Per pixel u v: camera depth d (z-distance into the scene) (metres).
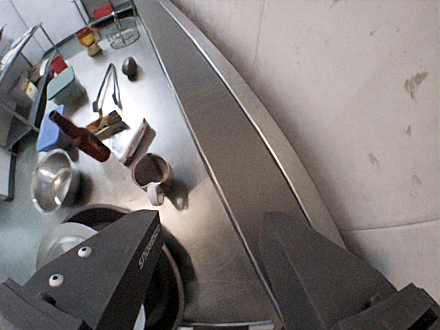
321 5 0.068
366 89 0.074
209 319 0.323
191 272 0.372
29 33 1.096
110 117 0.491
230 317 0.325
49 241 0.247
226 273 0.371
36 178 0.384
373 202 0.095
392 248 0.080
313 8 0.075
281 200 0.128
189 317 0.325
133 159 0.483
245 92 0.167
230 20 0.170
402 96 0.053
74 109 0.571
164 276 0.366
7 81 1.201
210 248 0.395
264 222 0.091
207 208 0.432
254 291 0.351
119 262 0.050
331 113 0.110
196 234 0.408
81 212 0.367
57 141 0.427
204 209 0.431
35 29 1.159
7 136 1.223
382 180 0.084
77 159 0.487
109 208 0.370
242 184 0.133
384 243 0.088
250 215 0.124
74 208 0.426
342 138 0.109
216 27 0.212
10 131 1.219
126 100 0.569
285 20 0.103
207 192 0.447
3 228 1.000
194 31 0.216
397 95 0.056
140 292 0.056
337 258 0.052
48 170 0.429
